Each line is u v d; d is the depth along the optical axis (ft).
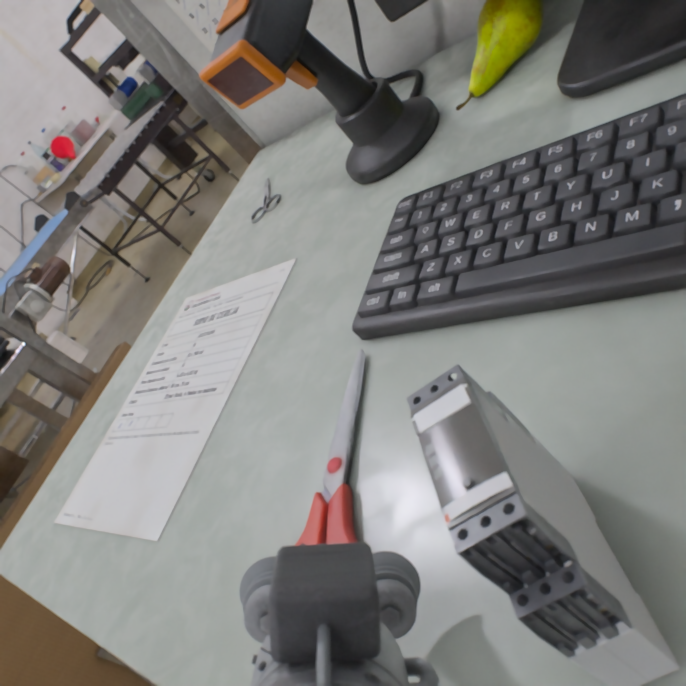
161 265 14.252
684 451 0.809
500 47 1.733
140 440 1.944
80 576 1.677
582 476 0.883
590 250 1.051
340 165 2.250
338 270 1.763
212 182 15.814
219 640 1.171
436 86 2.104
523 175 1.294
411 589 0.839
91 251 18.724
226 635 1.166
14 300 10.508
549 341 1.078
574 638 0.594
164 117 12.308
